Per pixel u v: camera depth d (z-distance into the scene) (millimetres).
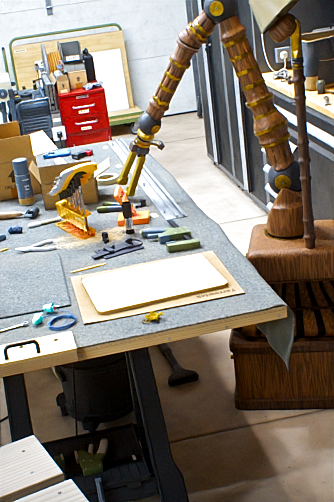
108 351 2559
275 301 2662
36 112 6332
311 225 3362
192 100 9016
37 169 3874
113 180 4058
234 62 3370
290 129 4936
